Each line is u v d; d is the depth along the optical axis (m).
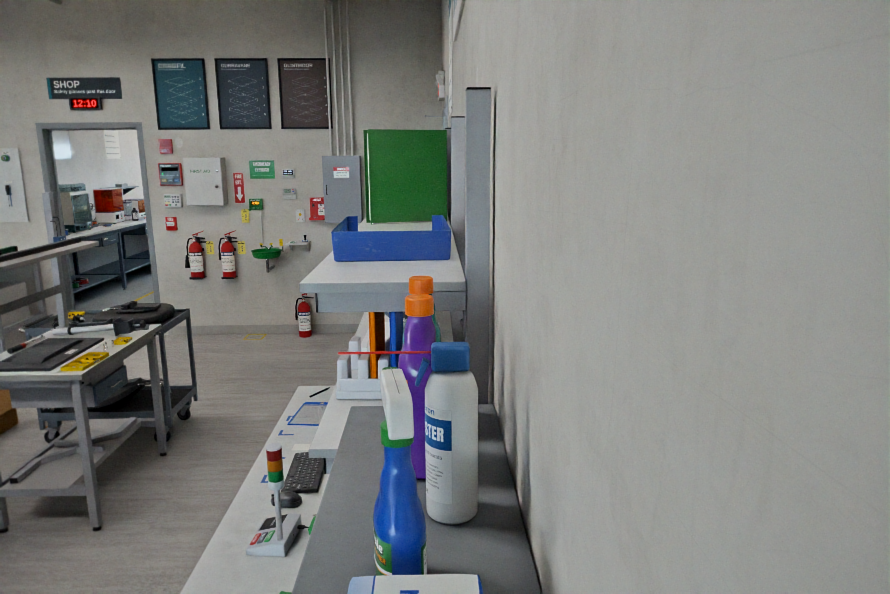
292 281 6.687
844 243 0.174
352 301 1.169
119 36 6.139
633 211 0.357
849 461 0.173
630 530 0.369
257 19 6.137
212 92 6.269
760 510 0.221
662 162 0.311
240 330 6.780
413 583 0.582
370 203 2.080
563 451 0.558
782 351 0.206
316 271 1.264
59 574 2.911
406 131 2.074
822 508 0.186
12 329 6.133
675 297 0.296
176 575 2.899
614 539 0.402
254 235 6.575
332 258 1.421
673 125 0.296
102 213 9.155
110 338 3.633
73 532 3.235
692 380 0.278
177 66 6.200
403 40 6.210
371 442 1.017
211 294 6.695
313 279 1.183
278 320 6.772
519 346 0.835
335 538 0.763
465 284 1.158
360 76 6.271
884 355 0.159
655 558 0.327
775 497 0.211
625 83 0.369
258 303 6.727
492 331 1.213
